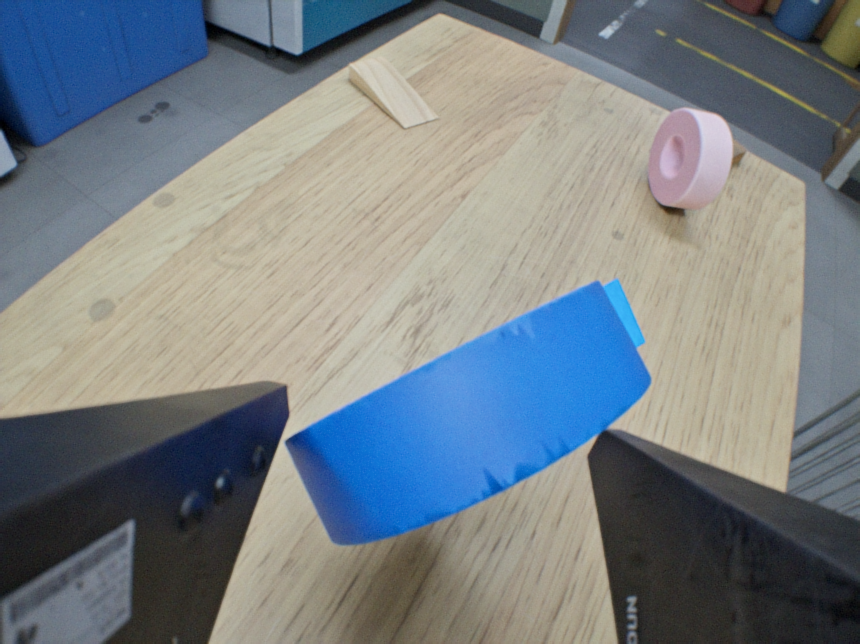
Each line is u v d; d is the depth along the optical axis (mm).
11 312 234
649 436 248
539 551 207
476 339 89
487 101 409
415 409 88
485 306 282
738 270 333
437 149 360
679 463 83
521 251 311
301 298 267
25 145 1236
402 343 260
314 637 176
